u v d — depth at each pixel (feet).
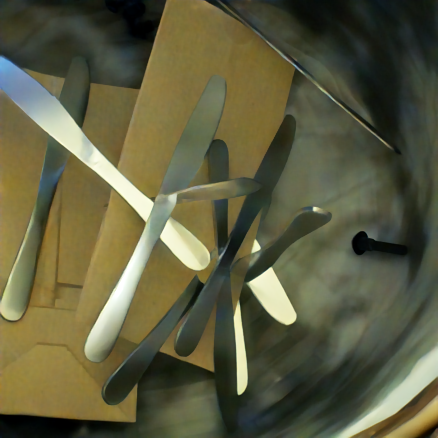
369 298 2.987
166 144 2.809
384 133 3.055
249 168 2.978
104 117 3.023
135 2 3.094
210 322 2.854
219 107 2.742
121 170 2.716
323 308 2.980
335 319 2.975
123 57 3.123
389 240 3.016
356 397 2.437
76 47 3.124
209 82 2.730
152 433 2.899
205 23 2.913
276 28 3.154
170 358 2.942
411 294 2.712
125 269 2.628
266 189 2.992
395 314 2.782
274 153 3.018
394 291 2.906
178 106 2.843
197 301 2.803
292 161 3.069
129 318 2.702
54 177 2.915
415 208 2.906
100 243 2.659
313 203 3.043
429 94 2.729
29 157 2.911
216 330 2.860
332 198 3.049
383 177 3.066
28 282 2.816
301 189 3.053
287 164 3.067
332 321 2.974
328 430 2.249
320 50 3.124
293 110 3.097
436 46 2.615
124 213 2.712
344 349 2.959
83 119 2.990
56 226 2.892
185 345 2.769
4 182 2.867
